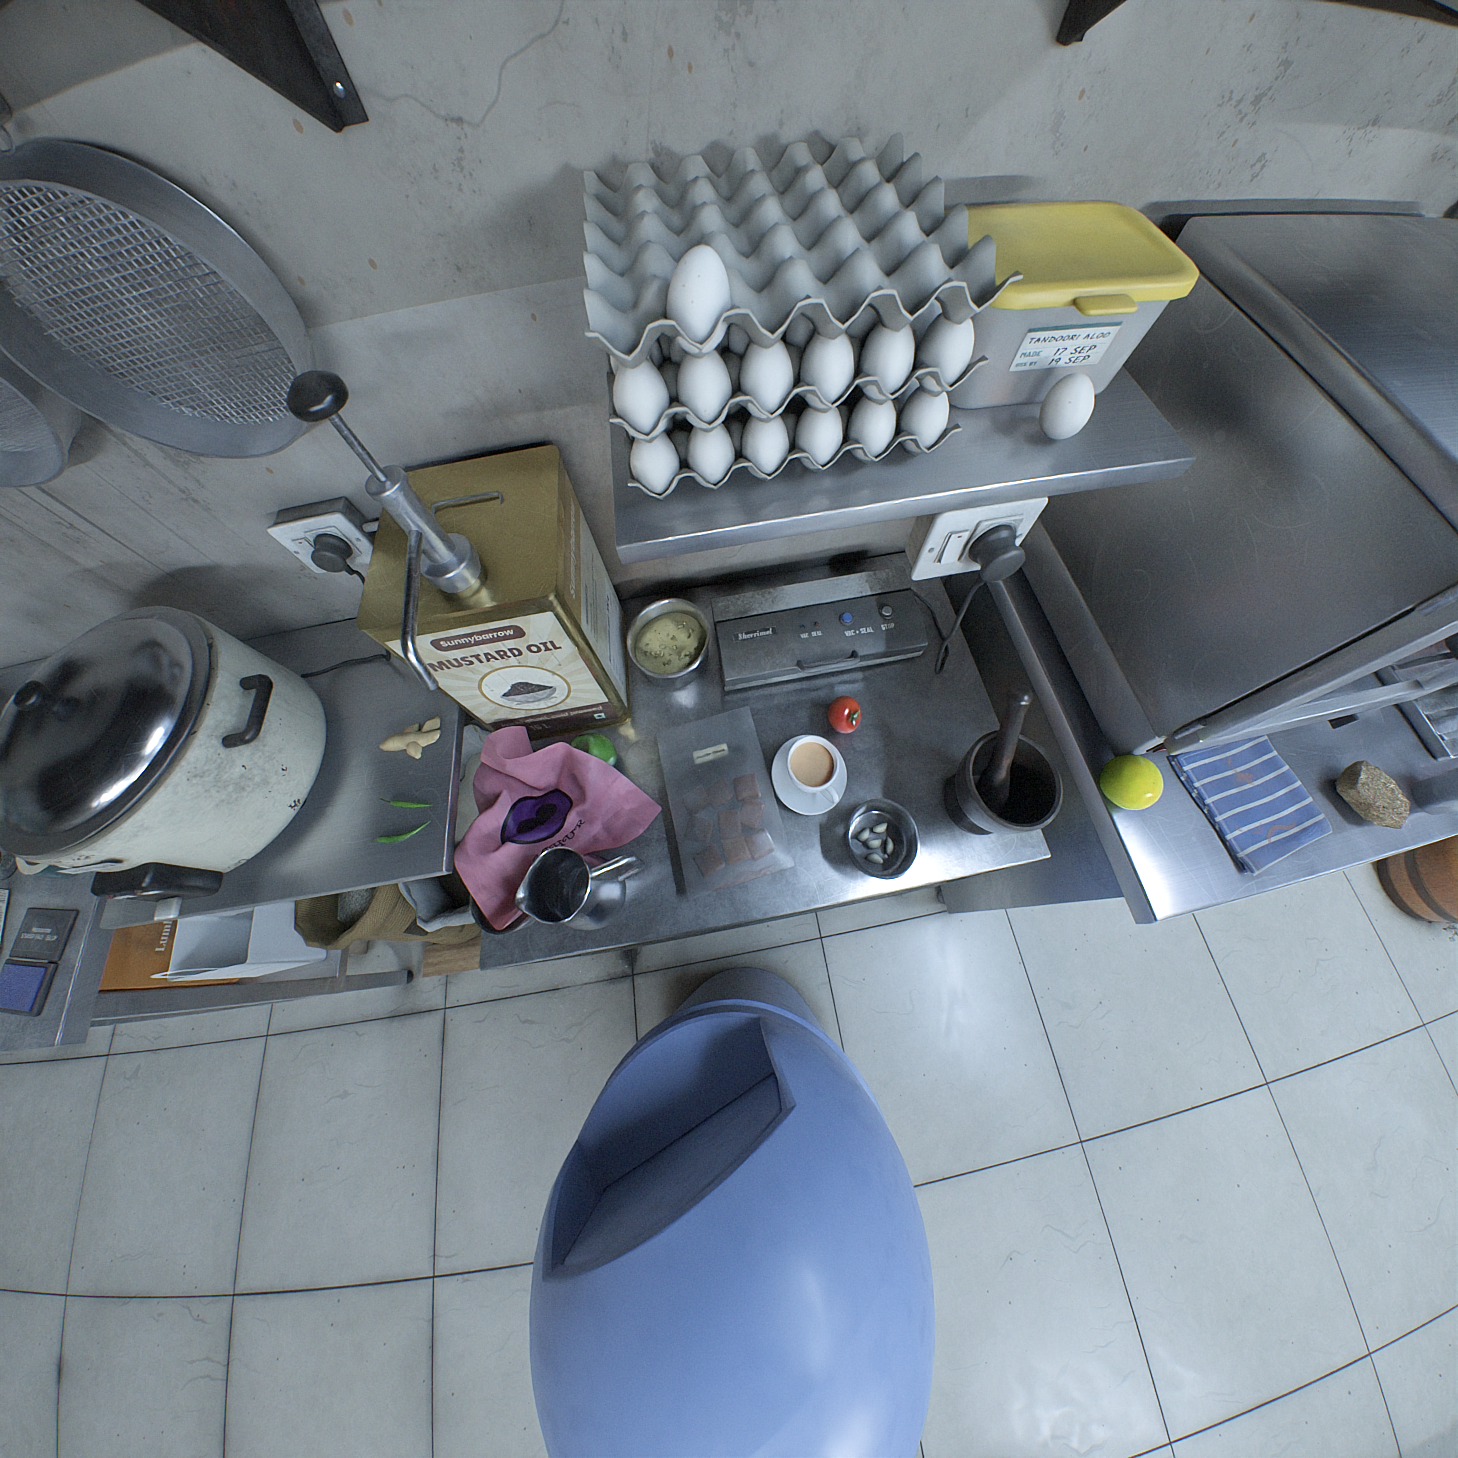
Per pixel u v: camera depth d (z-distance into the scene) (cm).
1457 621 32.1
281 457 56.5
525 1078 126.8
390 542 54.3
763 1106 50.1
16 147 28.0
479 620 51.7
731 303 29.9
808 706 81.5
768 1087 55.0
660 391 32.0
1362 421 35.7
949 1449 94.1
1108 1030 126.0
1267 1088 118.1
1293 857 63.6
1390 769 68.0
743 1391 31.1
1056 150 44.0
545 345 52.1
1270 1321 98.8
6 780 45.5
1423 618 34.0
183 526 61.3
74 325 40.4
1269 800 66.5
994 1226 110.4
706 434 35.7
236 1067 128.6
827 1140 43.6
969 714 79.8
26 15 24.5
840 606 81.9
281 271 41.6
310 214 38.7
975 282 31.2
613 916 66.3
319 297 44.0
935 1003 130.8
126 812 48.1
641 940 67.6
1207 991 128.4
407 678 77.4
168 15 20.1
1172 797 67.9
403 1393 100.0
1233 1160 112.4
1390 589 35.7
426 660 56.0
